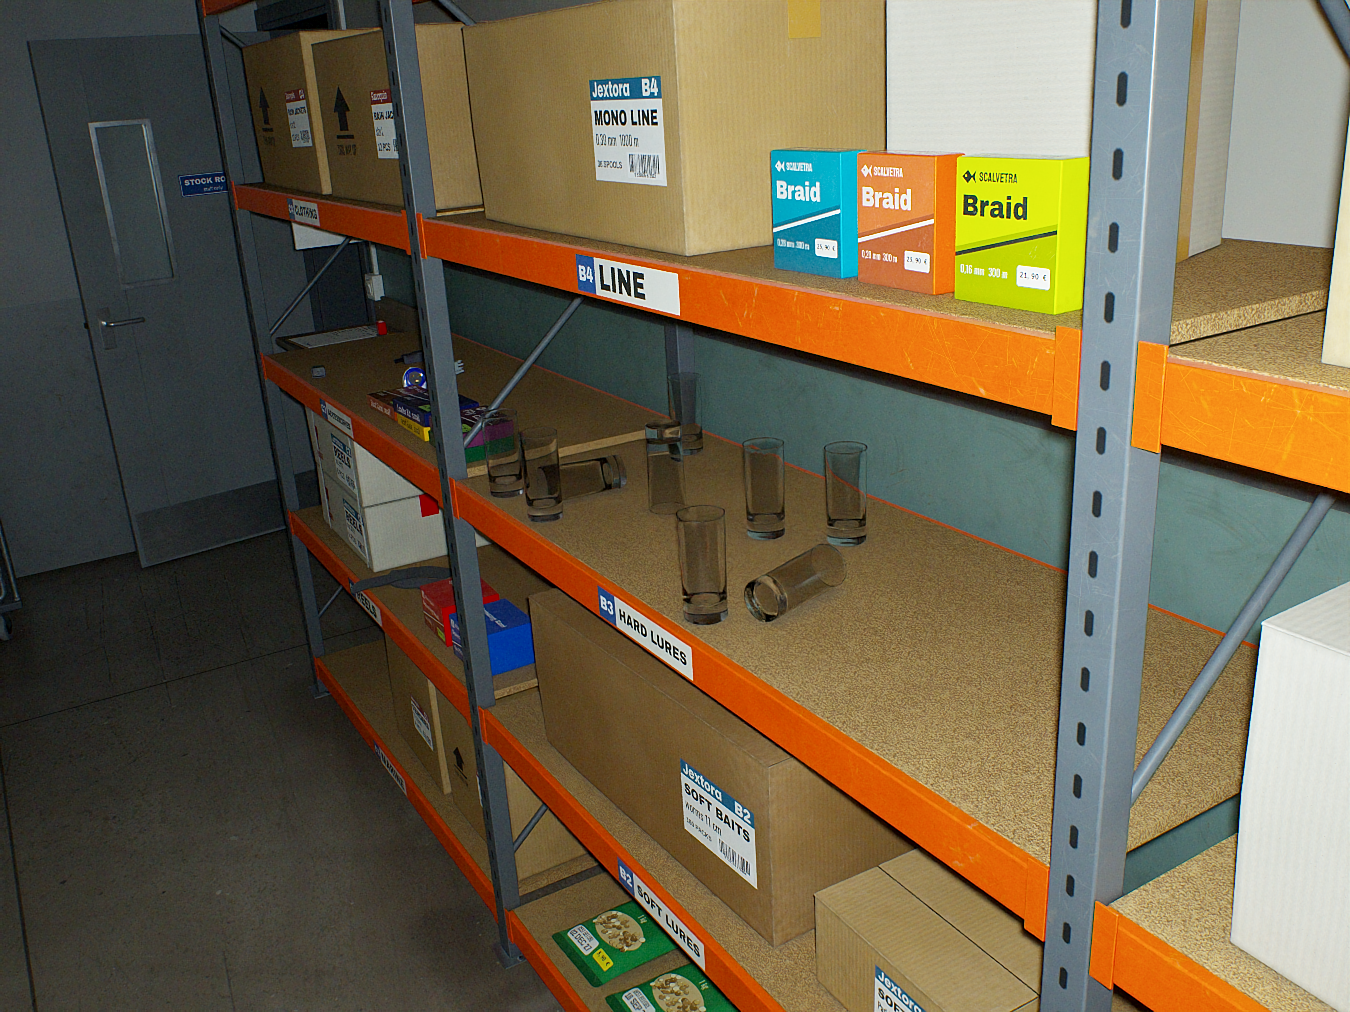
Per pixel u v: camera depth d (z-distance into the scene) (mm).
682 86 1377
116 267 4635
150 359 4796
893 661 1468
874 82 1507
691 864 1860
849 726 1329
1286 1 1279
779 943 1701
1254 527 1460
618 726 1971
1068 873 1034
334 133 2547
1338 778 846
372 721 3389
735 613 1625
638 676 1866
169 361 4844
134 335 4737
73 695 3927
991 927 1500
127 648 4249
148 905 2863
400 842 3055
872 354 1111
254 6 4860
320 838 3090
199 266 4832
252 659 4109
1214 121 1220
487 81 1841
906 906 1548
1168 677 1389
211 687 3928
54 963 2680
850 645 1515
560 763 2198
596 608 1788
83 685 3992
